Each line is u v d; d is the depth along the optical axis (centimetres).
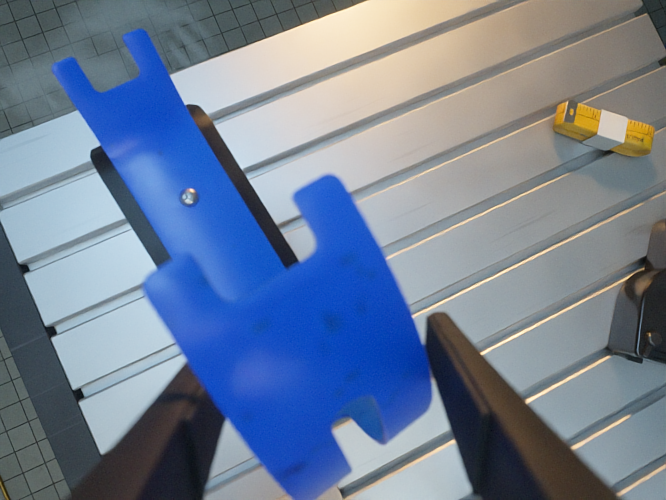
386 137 37.3
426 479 35.1
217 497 33.3
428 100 39.3
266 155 36.1
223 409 6.7
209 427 6.9
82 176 35.5
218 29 111.7
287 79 36.8
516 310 37.2
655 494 37.1
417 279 36.5
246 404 6.8
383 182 38.2
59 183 35.3
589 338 37.7
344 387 7.5
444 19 38.8
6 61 105.4
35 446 98.7
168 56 109.7
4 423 98.5
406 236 36.8
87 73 107.2
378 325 7.5
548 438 5.4
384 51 39.0
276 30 113.3
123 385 33.3
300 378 7.1
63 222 33.9
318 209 7.1
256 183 35.8
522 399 6.3
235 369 6.6
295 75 36.9
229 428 33.9
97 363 33.3
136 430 5.7
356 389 7.7
